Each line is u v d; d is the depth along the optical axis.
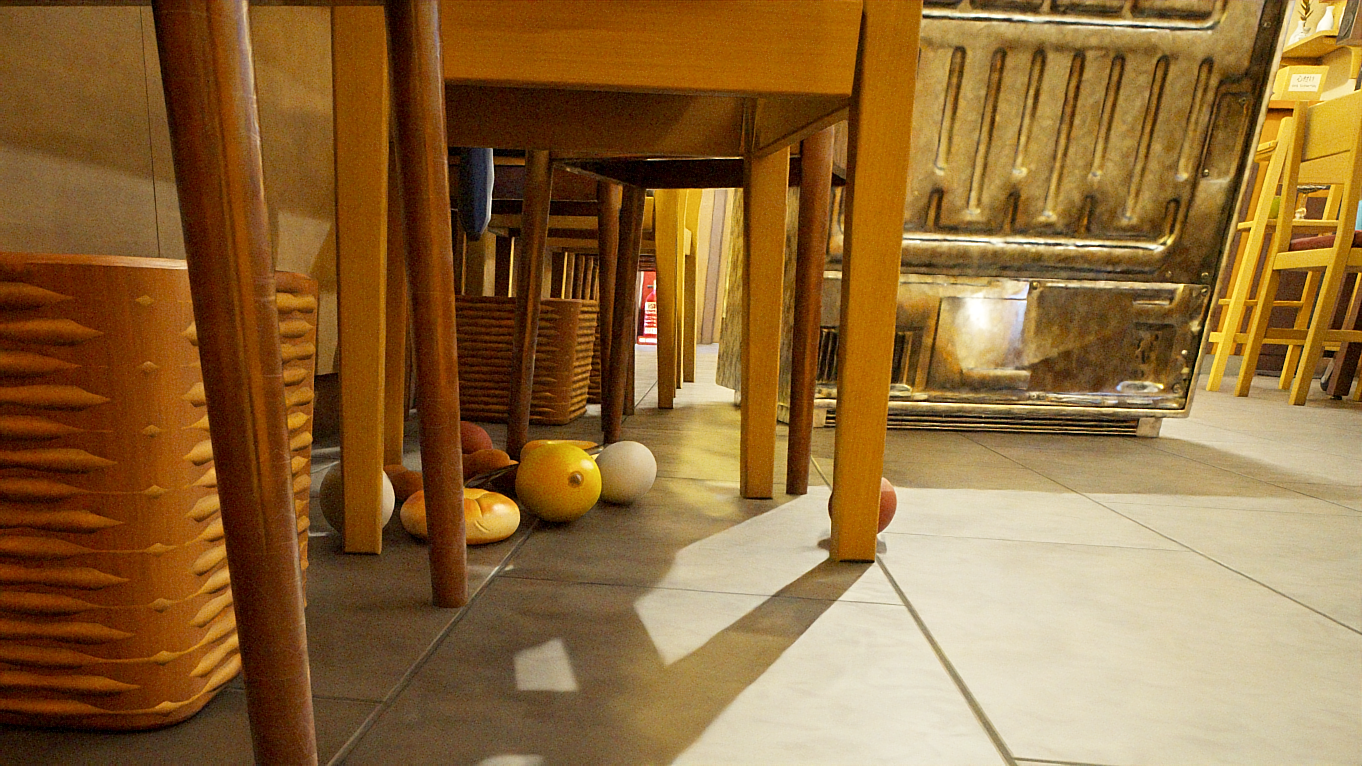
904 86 0.800
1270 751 0.546
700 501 1.209
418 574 0.842
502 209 2.061
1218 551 1.034
